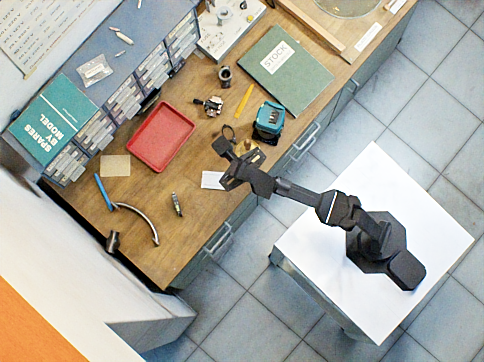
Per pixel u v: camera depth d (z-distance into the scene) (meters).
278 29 2.560
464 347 3.274
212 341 3.303
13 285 0.926
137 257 2.467
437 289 3.318
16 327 0.764
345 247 2.516
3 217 1.336
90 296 1.357
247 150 2.445
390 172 2.552
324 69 2.535
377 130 3.436
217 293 3.336
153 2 2.068
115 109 2.142
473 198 3.378
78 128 2.004
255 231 3.376
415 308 3.307
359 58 2.558
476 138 3.421
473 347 3.273
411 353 3.276
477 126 3.430
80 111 2.011
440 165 3.405
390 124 3.440
